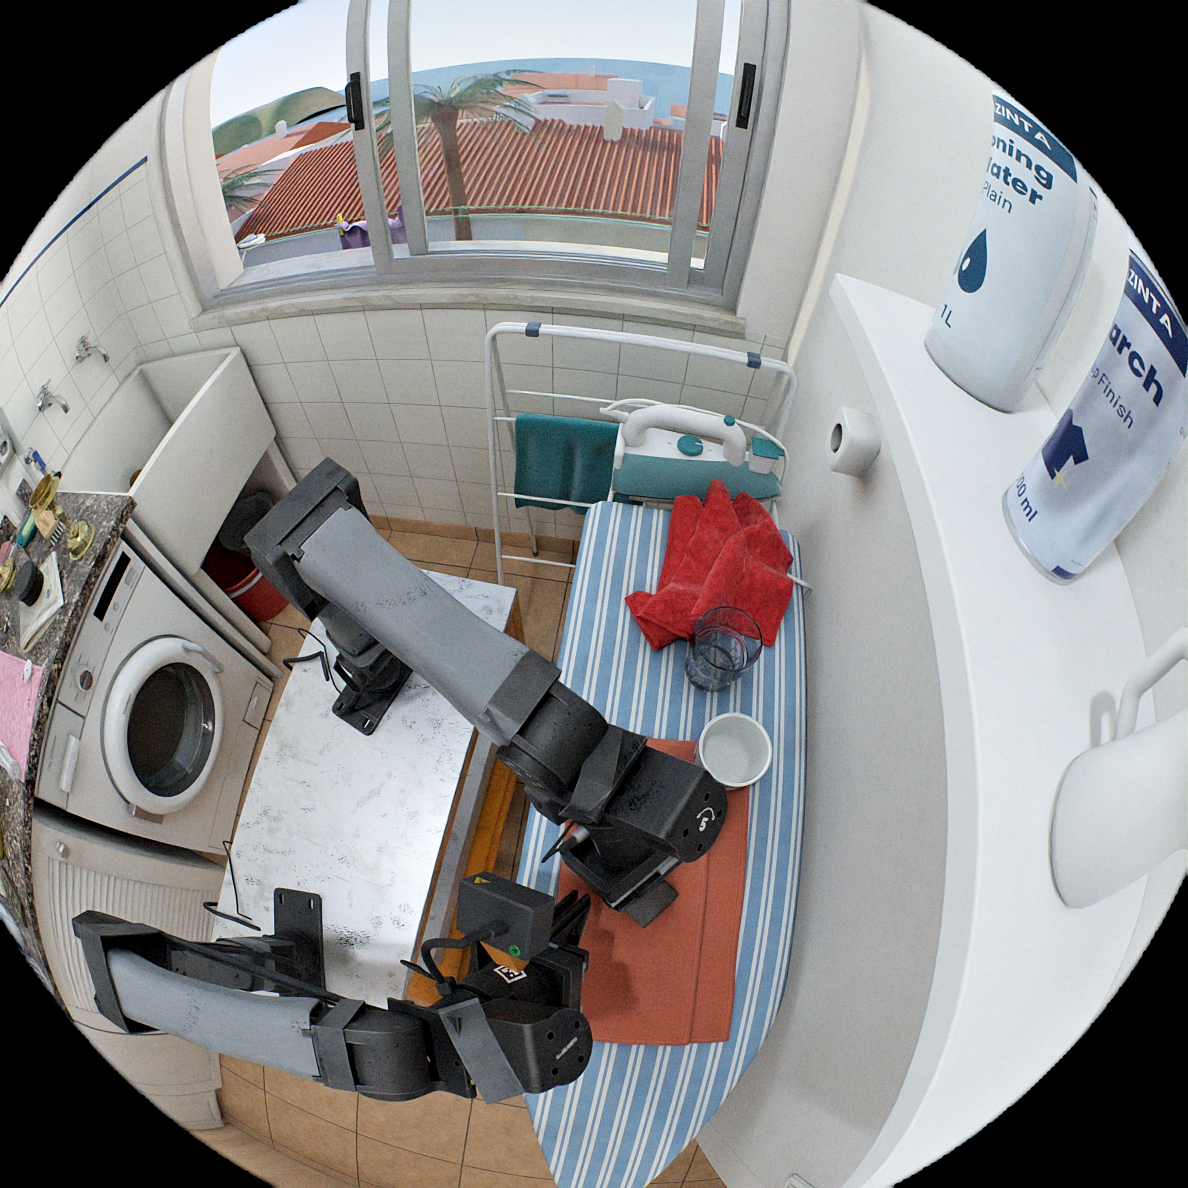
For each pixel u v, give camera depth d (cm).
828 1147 22.0
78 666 68.1
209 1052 79.1
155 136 41.9
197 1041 16.2
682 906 50.9
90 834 68.1
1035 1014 7.6
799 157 61.0
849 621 59.6
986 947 9.9
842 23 27.2
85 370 88.9
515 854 131.5
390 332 108.7
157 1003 16.3
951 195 30.9
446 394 125.0
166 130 43.3
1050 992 7.9
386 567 33.5
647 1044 42.4
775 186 67.7
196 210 80.6
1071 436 13.2
